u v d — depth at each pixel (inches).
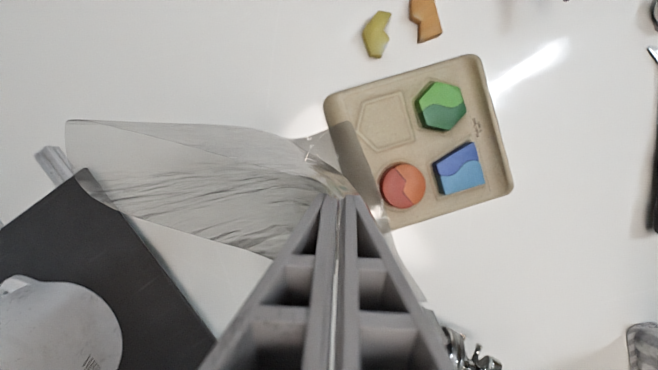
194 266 16.89
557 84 16.38
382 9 16.16
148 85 16.36
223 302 17.00
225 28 16.20
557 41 16.26
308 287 2.98
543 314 17.06
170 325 16.00
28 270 15.83
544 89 16.40
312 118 16.46
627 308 17.05
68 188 15.60
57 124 16.46
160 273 15.85
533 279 16.95
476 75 15.65
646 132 16.53
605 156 16.59
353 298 2.55
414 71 15.76
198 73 16.33
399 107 15.81
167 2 16.13
